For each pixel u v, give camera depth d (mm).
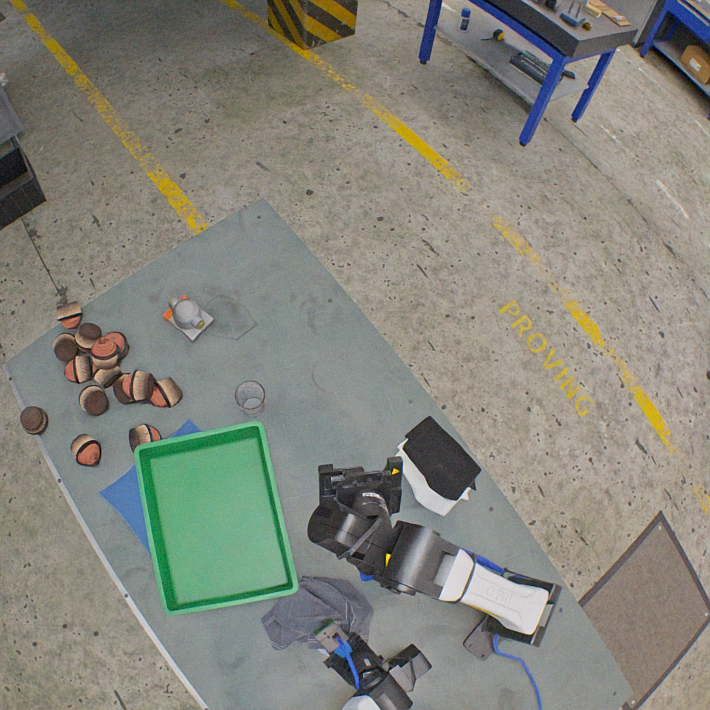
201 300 1264
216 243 1310
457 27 2349
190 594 1067
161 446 1093
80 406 1190
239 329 1241
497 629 697
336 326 1243
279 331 1240
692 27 2238
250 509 1119
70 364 1159
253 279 1279
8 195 2167
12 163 2320
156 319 1250
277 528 1105
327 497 753
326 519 633
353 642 874
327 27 2583
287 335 1237
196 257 1298
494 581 618
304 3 2327
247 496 1127
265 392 1198
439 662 1028
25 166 2398
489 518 1117
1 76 2748
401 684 770
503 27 2400
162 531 1101
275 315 1251
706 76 2563
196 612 1063
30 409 1121
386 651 1038
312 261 1293
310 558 1097
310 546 1104
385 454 1159
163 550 1078
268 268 1288
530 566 1084
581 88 2253
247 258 1296
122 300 1266
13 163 2325
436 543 595
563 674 1007
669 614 1787
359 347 1228
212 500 1124
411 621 1056
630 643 1764
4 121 2327
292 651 1040
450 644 1039
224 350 1227
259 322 1246
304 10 2378
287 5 2451
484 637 1031
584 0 1526
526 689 1001
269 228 1322
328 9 2445
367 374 1210
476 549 1098
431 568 590
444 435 1154
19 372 1215
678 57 2734
